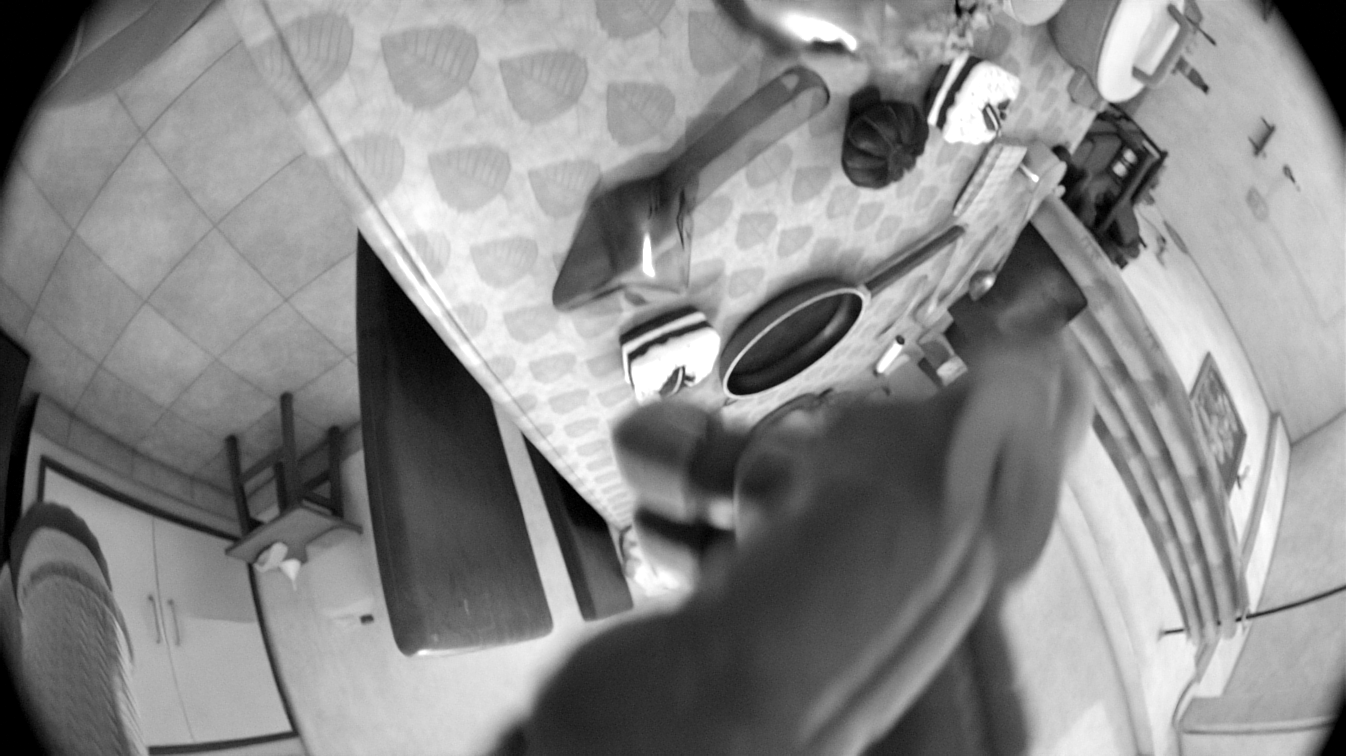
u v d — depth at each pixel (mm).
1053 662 1035
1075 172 985
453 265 239
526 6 131
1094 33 158
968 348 997
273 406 1048
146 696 393
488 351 323
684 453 66
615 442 72
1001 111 250
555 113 189
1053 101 327
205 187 463
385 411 312
